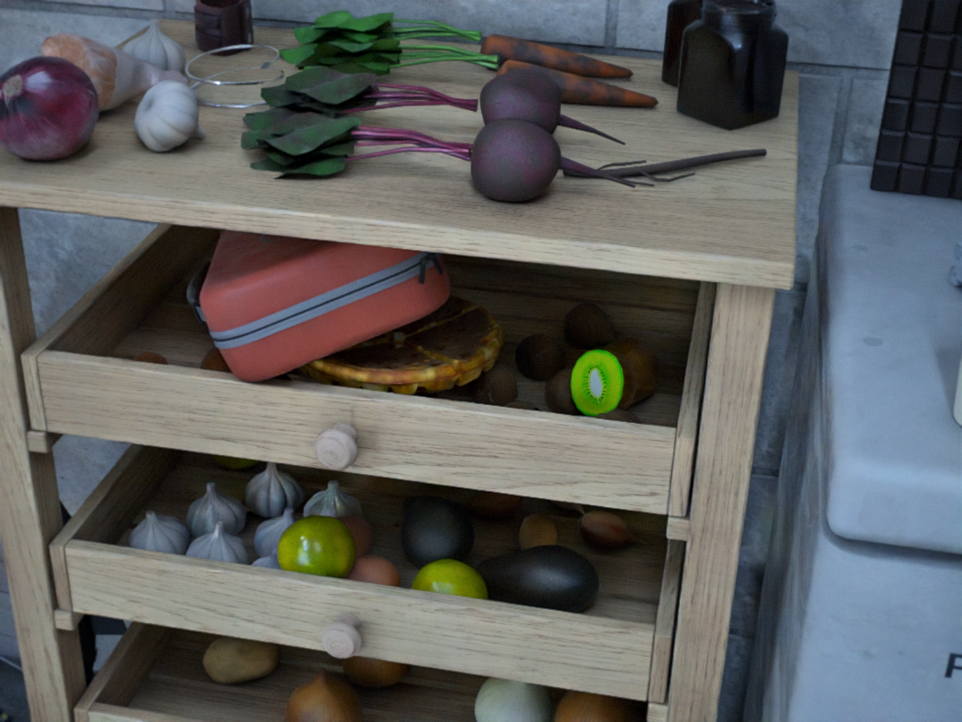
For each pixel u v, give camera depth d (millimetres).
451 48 1222
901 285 1020
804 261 1410
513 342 1285
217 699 1393
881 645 861
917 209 1151
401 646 1174
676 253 939
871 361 915
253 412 1092
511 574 1210
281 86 1145
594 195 1024
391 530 1345
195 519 1299
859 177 1213
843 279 1029
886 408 861
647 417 1171
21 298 1110
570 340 1279
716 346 982
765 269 931
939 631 848
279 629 1192
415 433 1071
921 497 803
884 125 1146
